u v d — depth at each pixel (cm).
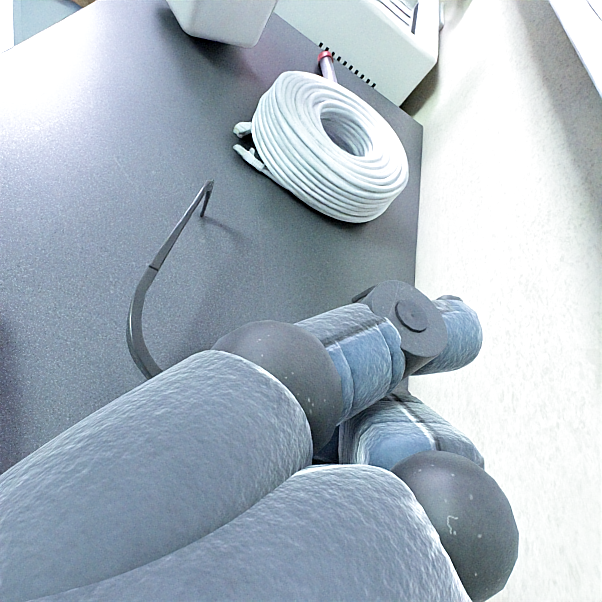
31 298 23.7
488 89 51.5
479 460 6.0
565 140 34.0
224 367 5.1
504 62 51.3
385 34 62.3
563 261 28.0
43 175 27.7
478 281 34.9
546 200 32.4
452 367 8.6
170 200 32.2
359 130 43.9
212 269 31.2
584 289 25.5
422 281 42.9
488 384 28.5
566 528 19.9
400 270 43.4
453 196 45.9
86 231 27.4
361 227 43.5
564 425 22.4
